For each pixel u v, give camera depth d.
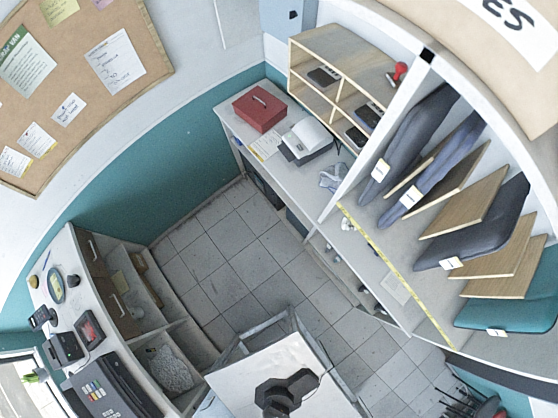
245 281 1.675
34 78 0.294
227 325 1.579
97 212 0.966
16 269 0.619
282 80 0.993
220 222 1.795
